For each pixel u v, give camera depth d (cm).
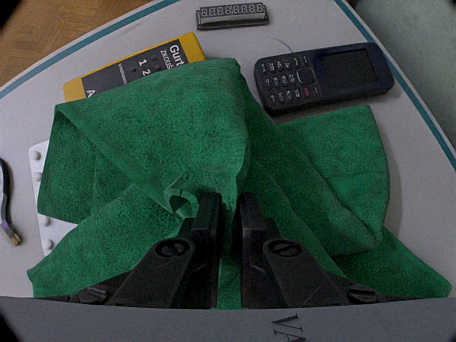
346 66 20.5
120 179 15.9
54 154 16.1
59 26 128.9
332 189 17.1
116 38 22.0
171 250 6.5
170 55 18.6
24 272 17.9
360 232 14.5
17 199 19.0
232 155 11.2
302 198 15.6
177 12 22.6
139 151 12.3
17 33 128.6
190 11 22.7
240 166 10.3
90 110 13.0
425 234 19.1
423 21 20.2
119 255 13.6
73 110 13.1
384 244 18.1
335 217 14.8
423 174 20.0
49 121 20.3
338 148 17.8
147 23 22.3
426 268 17.2
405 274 17.5
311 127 18.7
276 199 14.4
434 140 20.7
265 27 22.4
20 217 18.7
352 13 23.0
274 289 5.3
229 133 11.7
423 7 19.3
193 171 10.3
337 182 17.2
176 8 22.7
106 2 132.1
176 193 10.1
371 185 16.7
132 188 14.6
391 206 19.5
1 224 18.0
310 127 18.7
